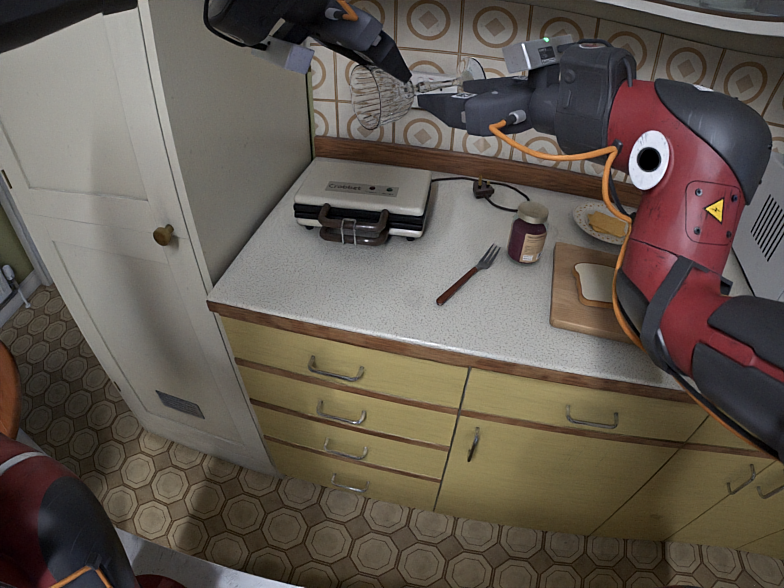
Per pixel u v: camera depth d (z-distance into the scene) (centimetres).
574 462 95.0
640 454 87.8
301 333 87.0
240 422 126.2
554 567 124.7
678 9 55.9
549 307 83.2
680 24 78.5
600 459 92.1
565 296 82.5
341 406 101.2
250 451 139.1
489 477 107.7
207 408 128.4
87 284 103.4
